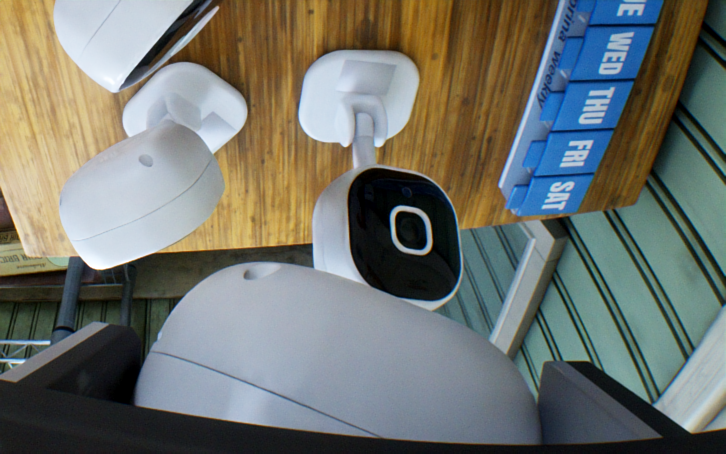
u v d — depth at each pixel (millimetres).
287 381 74
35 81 334
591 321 416
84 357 86
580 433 64
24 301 1525
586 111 275
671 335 310
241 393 75
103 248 238
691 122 301
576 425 66
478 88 308
